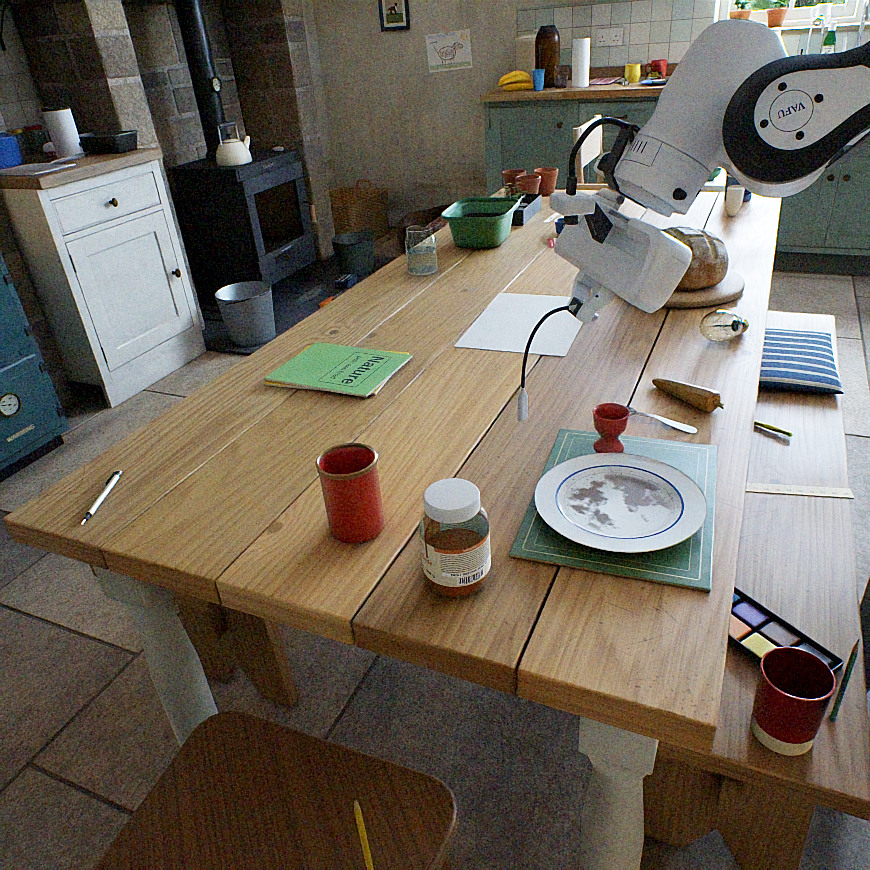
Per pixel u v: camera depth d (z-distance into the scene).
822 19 3.411
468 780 1.369
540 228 1.983
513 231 1.976
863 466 2.163
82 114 2.956
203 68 3.401
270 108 4.027
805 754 0.884
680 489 0.849
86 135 2.886
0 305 2.260
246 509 0.912
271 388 1.217
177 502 0.938
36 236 2.559
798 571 1.163
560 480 0.884
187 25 3.305
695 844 1.235
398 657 0.725
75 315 2.690
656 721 0.616
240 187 3.391
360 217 4.581
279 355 1.338
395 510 0.886
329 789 0.885
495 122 3.885
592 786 0.836
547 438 1.010
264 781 0.901
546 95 3.681
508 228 1.893
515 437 1.018
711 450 0.943
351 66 4.674
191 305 3.198
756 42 0.660
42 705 1.601
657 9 3.818
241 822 0.856
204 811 0.872
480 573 0.736
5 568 2.039
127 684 1.635
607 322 1.362
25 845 1.321
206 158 3.707
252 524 0.884
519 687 0.670
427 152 4.753
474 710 1.506
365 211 4.624
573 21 4.009
